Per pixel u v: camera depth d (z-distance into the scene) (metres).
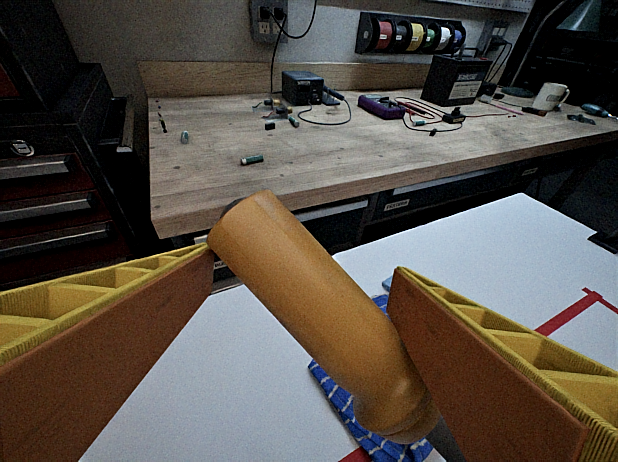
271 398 0.352
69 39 0.712
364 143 0.694
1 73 0.405
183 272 0.074
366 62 1.113
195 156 0.565
